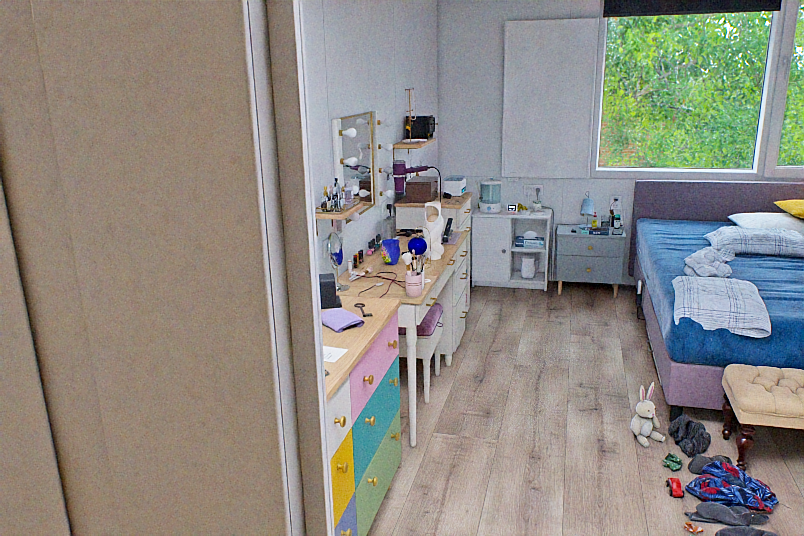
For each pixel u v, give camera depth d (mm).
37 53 371
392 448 2676
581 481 2884
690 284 3313
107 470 449
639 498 2763
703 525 2593
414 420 3133
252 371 389
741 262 3949
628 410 3472
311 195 385
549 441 3198
